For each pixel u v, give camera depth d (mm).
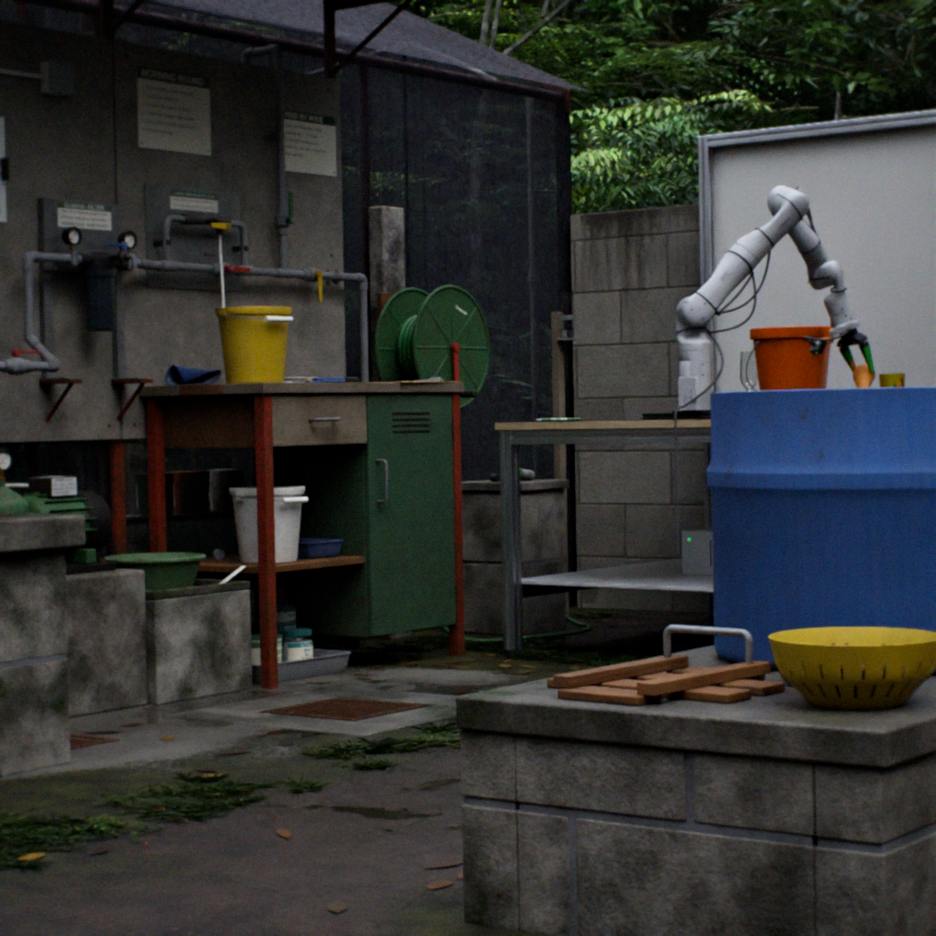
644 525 7814
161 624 5532
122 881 3417
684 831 2866
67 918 3169
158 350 6115
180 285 6178
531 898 3023
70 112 5838
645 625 7313
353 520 6183
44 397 5764
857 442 3189
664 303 7728
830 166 7110
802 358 6422
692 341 6018
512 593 6440
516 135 7730
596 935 2958
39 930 3098
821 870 2739
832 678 2814
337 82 6756
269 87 6496
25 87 5706
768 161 7256
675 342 7705
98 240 5886
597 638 6928
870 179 7020
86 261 5754
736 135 7285
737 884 2817
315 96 6670
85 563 5451
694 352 6015
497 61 7922
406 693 5635
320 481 6255
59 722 4564
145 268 5958
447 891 3302
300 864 3521
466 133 7483
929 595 3179
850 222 7072
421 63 7276
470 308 6961
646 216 7761
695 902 2858
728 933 2828
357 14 7850
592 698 2983
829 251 7124
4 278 5649
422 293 7008
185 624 5603
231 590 5748
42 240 5732
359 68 7055
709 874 2843
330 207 6730
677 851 2872
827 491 3204
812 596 3230
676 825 2874
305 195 6633
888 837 2701
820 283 6275
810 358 6428
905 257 6952
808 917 2755
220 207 6314
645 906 2907
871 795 2692
